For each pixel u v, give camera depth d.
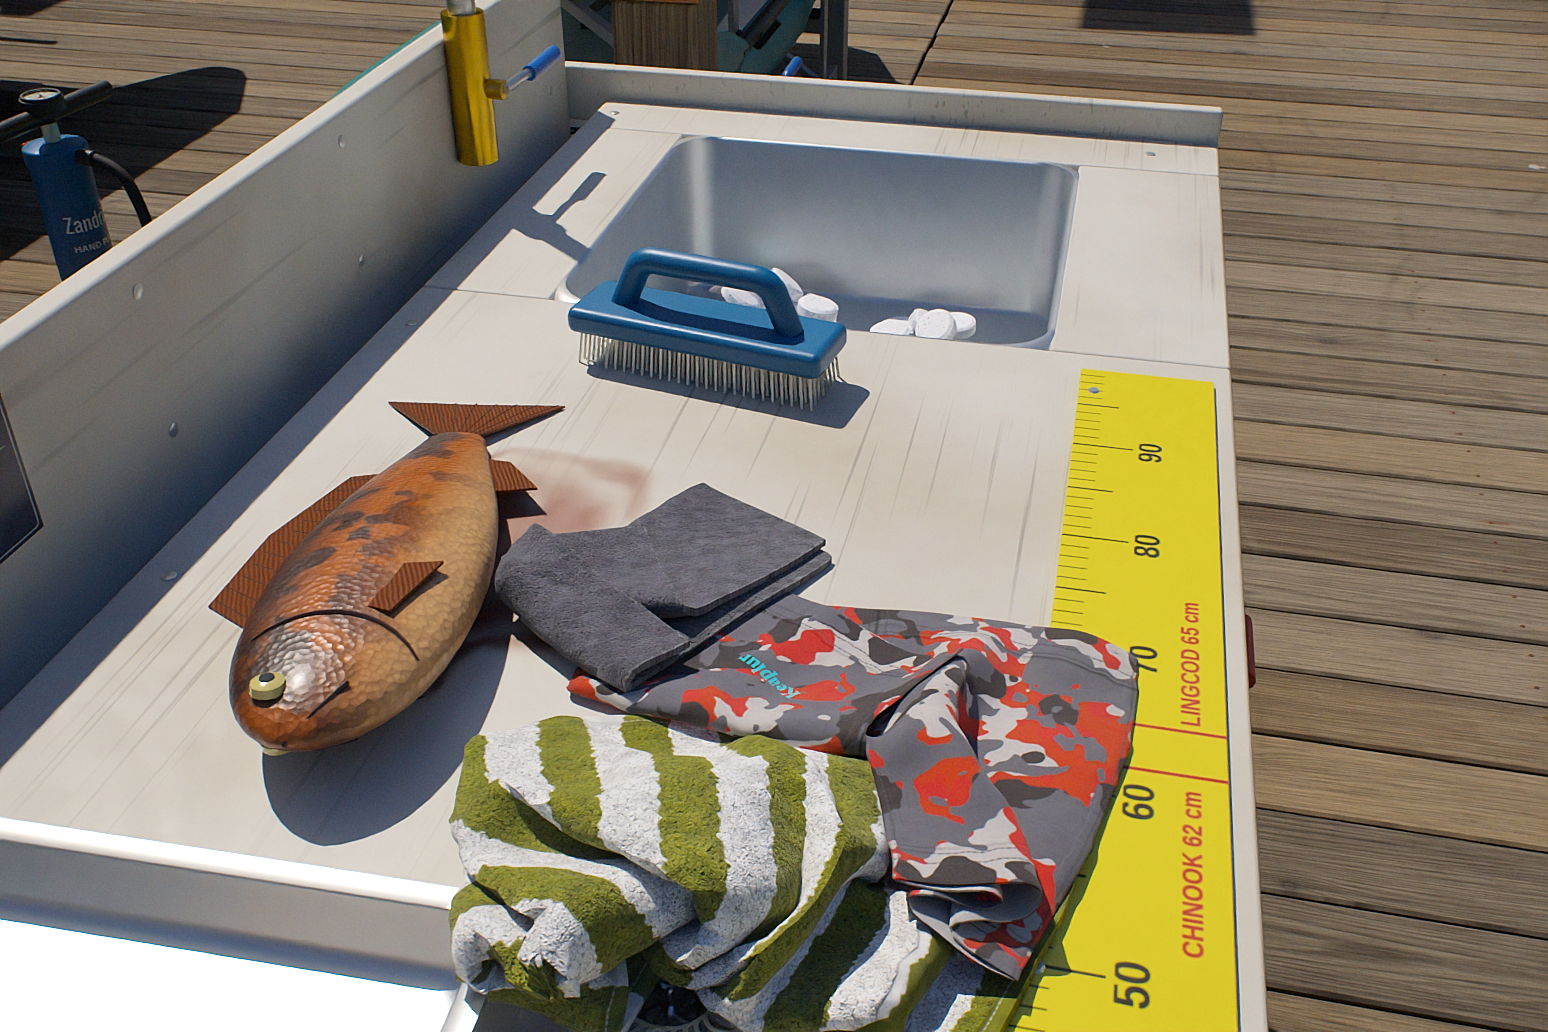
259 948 0.581
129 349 0.835
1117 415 0.930
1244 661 0.736
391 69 1.110
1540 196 3.631
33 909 0.597
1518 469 2.584
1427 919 1.759
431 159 1.182
